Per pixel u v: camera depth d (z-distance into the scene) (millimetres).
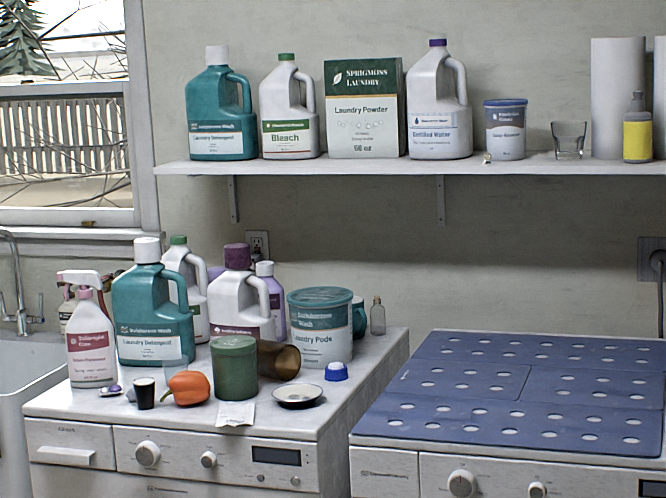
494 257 2739
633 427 1949
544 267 2701
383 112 2599
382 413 2088
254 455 2078
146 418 2144
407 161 2538
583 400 2101
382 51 2717
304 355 2397
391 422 2049
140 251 2427
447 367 2347
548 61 2587
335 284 2901
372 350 2511
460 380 2257
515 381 2233
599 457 1850
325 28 2753
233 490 2117
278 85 2635
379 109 2600
